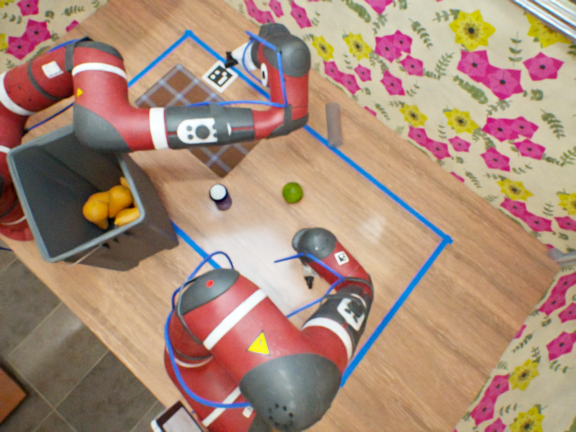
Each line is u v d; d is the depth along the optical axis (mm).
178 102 1374
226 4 1499
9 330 1830
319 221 1270
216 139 819
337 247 855
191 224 1255
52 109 1355
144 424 1736
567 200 1052
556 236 1198
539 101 880
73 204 1088
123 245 982
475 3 809
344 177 1315
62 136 910
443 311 1201
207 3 1497
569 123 871
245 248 1238
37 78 852
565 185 1016
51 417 1735
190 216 1263
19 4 1250
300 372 458
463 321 1194
